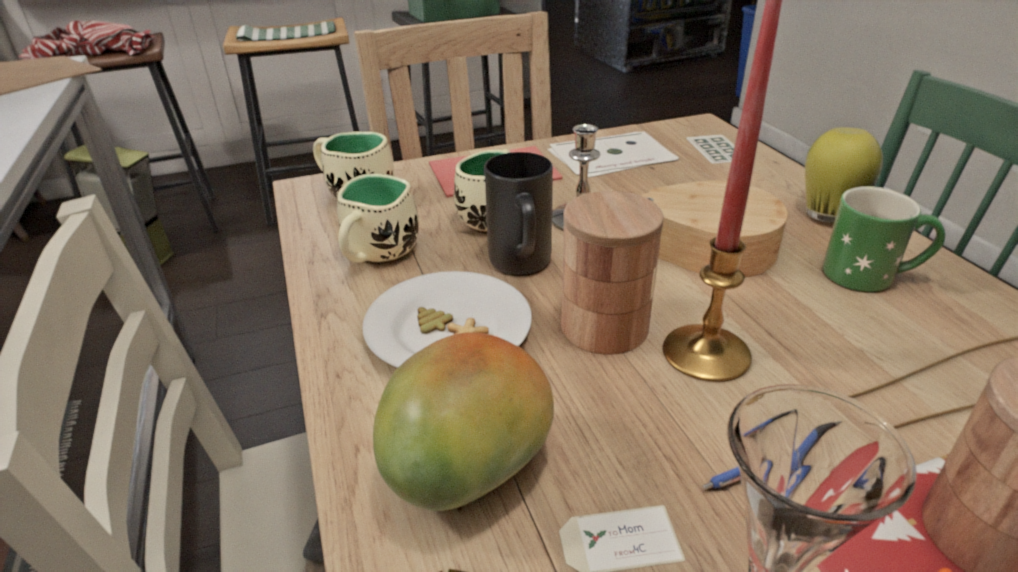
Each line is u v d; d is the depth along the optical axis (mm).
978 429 444
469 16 2372
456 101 1422
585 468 559
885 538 499
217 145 2866
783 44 2809
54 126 1146
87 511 479
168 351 806
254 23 2671
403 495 477
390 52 1319
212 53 2673
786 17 2759
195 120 2793
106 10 2477
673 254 811
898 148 1079
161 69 2303
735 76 3846
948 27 2107
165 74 2317
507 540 504
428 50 1353
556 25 4915
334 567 487
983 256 2146
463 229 898
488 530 511
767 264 796
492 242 789
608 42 3961
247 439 1593
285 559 821
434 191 995
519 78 1452
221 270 2215
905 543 495
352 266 826
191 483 1487
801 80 2755
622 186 998
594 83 3778
